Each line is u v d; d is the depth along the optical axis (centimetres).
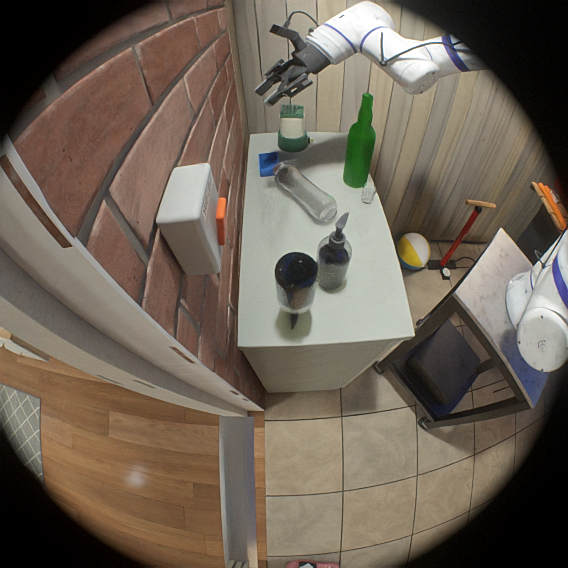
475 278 60.1
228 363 55.1
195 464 114.2
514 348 49.8
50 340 20.4
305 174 79.8
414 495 96.7
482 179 113.0
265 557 86.3
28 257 13.3
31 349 114.3
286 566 80.7
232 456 115.9
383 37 31.7
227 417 125.4
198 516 99.4
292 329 58.0
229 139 61.6
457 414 82.8
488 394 116.4
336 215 71.6
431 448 108.5
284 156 84.7
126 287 19.1
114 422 123.7
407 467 105.7
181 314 31.6
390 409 122.1
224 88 53.1
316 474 109.9
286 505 102.5
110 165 15.9
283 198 75.3
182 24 22.5
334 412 124.3
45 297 17.4
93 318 22.6
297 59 43.0
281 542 91.2
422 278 155.0
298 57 41.3
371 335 56.2
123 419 124.8
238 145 76.9
